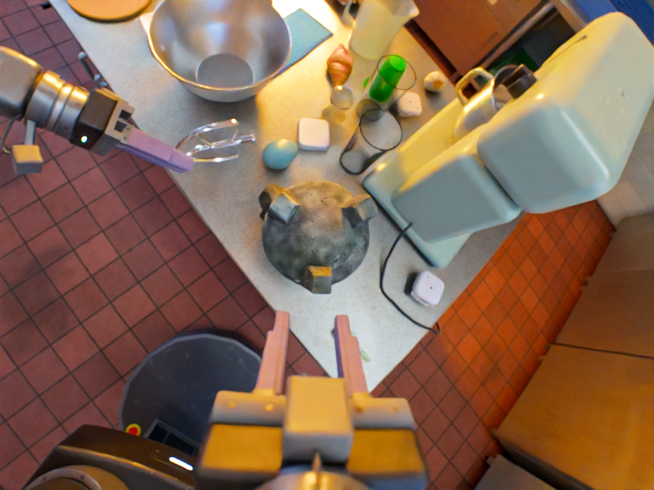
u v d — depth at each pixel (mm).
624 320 1468
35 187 1216
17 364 1060
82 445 368
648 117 1748
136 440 425
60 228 1214
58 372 1097
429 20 1874
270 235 494
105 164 1327
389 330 610
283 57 568
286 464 123
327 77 705
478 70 571
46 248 1181
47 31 1370
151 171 1384
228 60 637
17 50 1308
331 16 756
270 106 645
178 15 535
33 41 1339
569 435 1190
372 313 608
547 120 289
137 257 1286
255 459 124
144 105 567
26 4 1365
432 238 592
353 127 693
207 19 581
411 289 645
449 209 497
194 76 603
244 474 118
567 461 1108
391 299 619
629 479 920
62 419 1064
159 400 984
